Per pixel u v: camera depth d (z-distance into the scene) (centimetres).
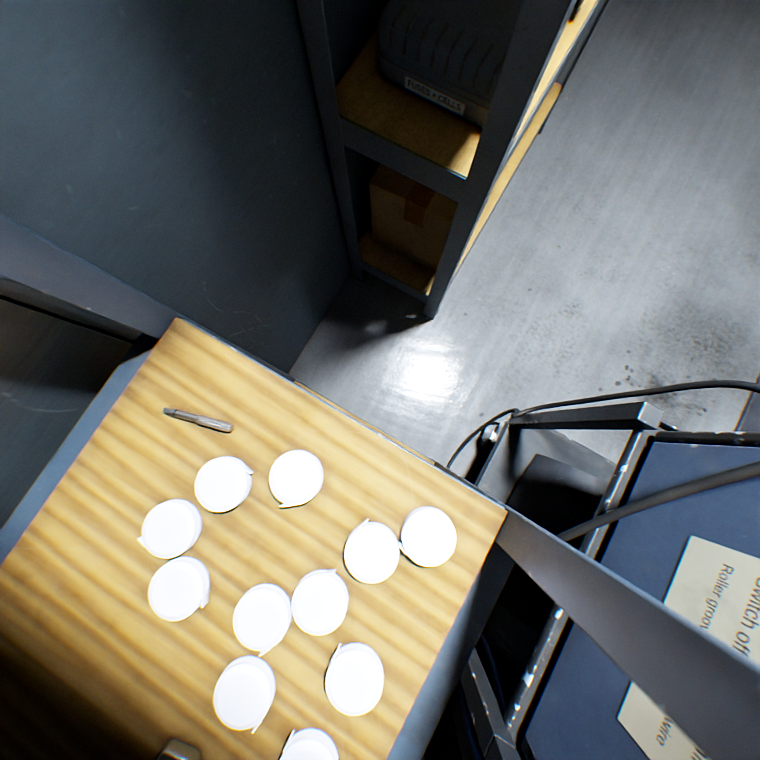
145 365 32.6
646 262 93.3
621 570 30.4
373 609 28.7
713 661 11.1
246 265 49.3
